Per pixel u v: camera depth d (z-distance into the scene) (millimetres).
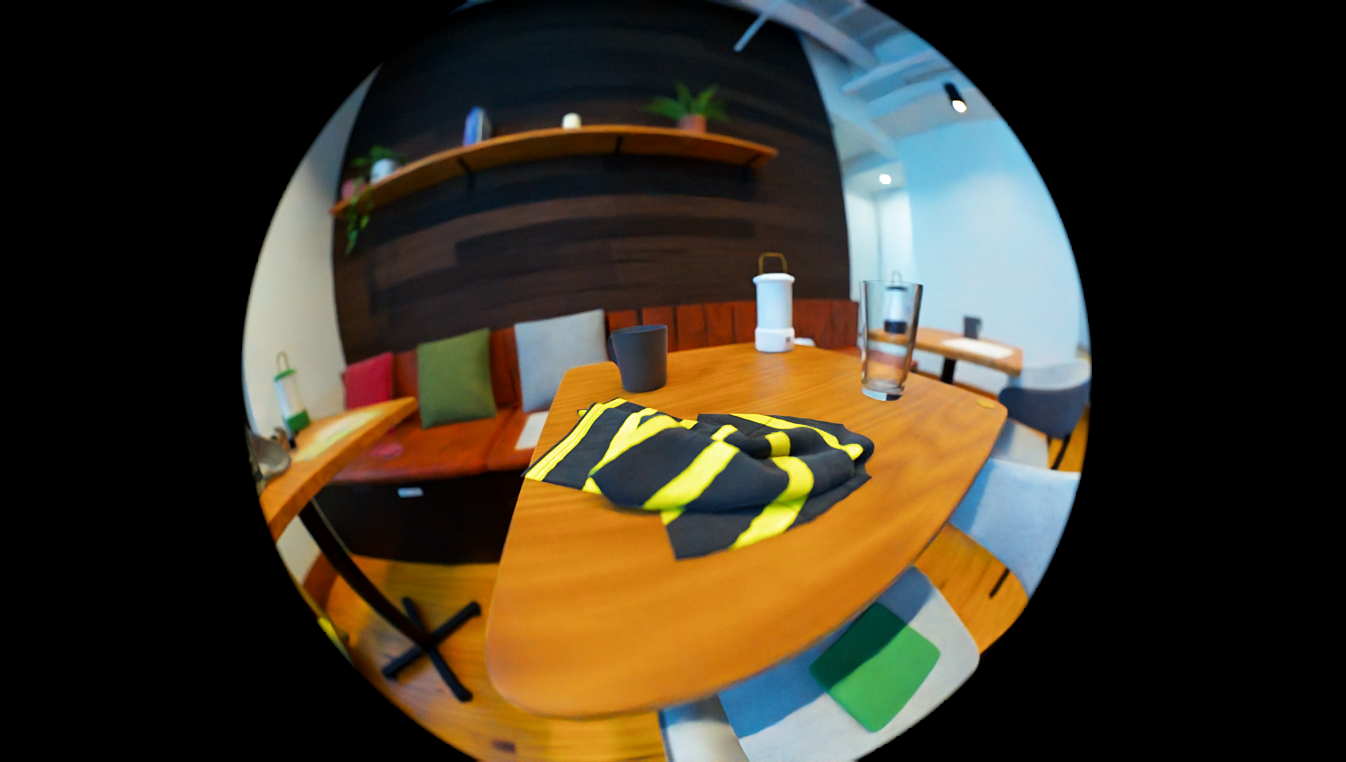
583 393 404
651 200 1131
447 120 663
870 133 1336
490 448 738
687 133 896
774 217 1330
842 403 281
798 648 67
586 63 768
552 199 1001
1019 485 117
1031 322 775
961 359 457
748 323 1369
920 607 186
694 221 1220
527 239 1023
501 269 1024
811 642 68
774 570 107
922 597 199
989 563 351
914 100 772
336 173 425
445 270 932
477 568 724
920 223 1621
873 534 110
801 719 112
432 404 838
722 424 263
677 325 1262
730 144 973
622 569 118
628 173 1060
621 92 892
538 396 973
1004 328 1060
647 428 200
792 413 275
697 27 778
